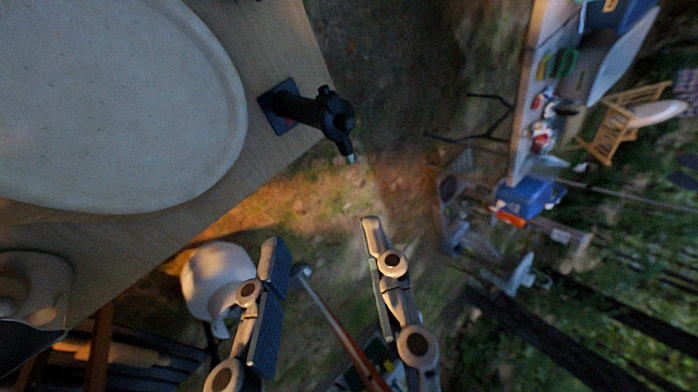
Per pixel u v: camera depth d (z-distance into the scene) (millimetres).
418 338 105
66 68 281
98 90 296
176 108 340
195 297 1100
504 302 4356
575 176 6504
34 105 278
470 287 4617
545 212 6336
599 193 7598
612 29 1258
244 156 430
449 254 3316
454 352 6190
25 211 307
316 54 440
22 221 308
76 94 290
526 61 1227
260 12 369
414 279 3223
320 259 1967
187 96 343
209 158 385
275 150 460
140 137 332
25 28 262
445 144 2436
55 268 322
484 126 2763
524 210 1873
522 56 1252
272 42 392
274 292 154
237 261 1197
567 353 3767
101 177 325
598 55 1320
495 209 1956
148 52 308
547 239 6967
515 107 1427
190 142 364
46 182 299
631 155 7228
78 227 343
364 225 159
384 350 2729
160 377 1241
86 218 336
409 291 128
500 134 3082
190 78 338
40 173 296
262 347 124
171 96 333
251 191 463
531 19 1128
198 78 343
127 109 315
